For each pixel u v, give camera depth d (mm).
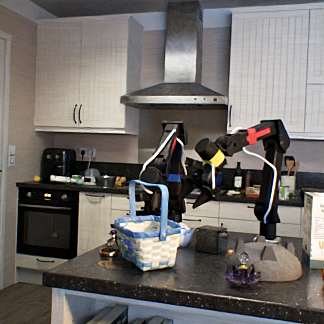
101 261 1242
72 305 1164
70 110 3957
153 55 4116
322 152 3686
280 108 3422
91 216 3656
